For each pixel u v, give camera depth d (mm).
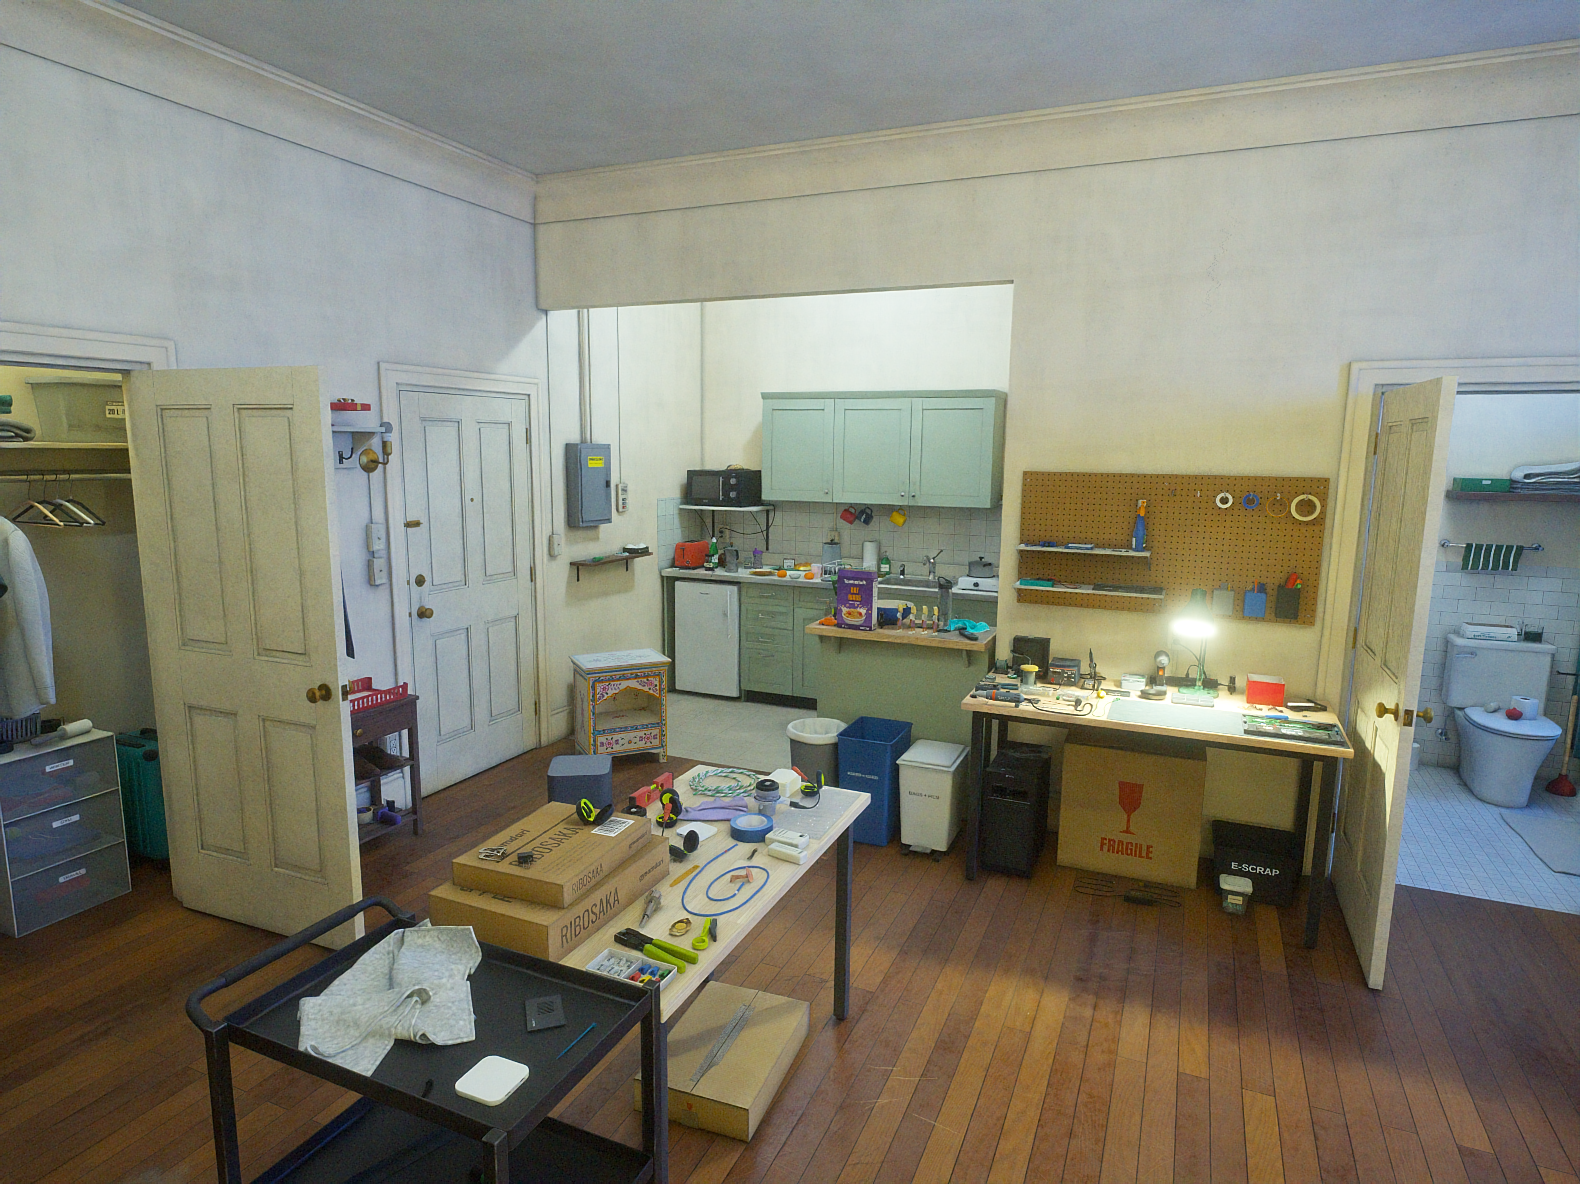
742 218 4612
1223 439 3875
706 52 3321
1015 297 4135
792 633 6268
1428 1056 2785
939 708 4488
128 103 3187
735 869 2326
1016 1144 2413
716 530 7074
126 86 3177
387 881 3810
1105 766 3888
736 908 2130
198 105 3387
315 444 2969
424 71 3522
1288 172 3649
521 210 4985
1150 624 4096
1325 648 3810
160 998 2997
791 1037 2695
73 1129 2426
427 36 3217
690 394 6811
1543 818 4591
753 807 2733
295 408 2979
